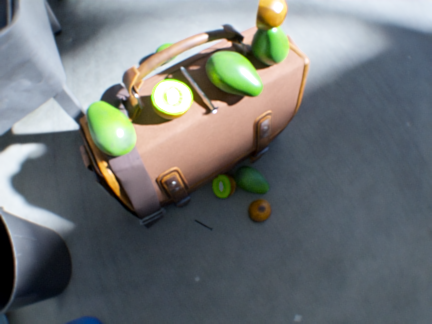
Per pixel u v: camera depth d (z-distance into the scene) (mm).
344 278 635
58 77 472
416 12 958
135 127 416
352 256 653
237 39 409
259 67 449
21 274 401
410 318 585
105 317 601
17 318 578
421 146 750
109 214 686
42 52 404
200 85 440
